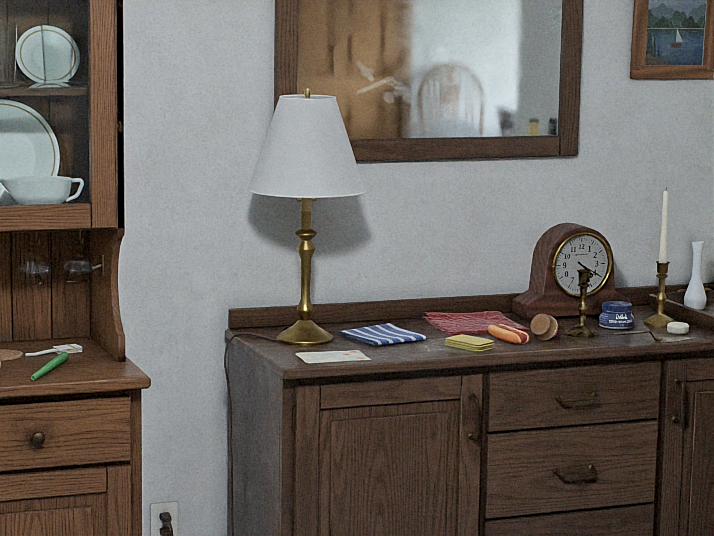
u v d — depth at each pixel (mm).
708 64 4822
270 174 4178
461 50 4567
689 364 4416
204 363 4477
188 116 4357
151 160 4342
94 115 3931
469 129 4611
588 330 4433
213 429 4514
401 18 4495
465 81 4585
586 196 4779
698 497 4493
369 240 4579
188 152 4372
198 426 4499
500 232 4707
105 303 4160
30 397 3893
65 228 3951
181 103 4345
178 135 4356
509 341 4320
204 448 4514
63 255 4272
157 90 4319
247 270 4476
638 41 4733
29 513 3917
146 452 4462
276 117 4210
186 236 4405
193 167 4383
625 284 4866
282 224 4489
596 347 4306
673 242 4898
